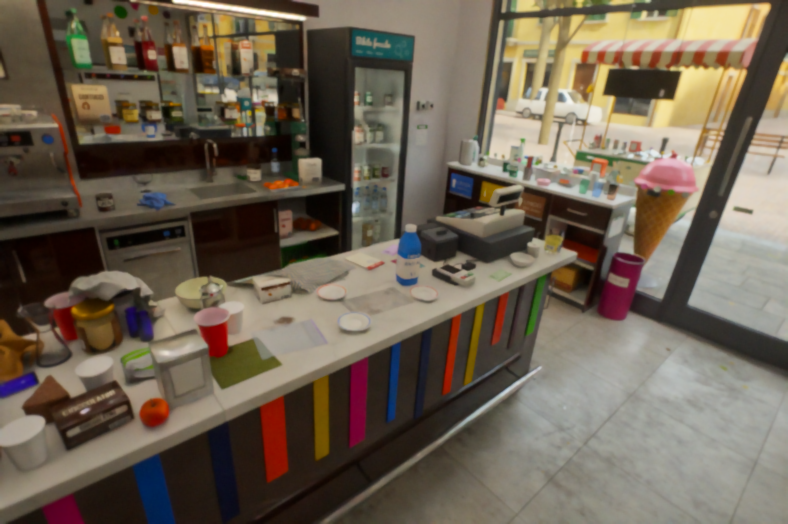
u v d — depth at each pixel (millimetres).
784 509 1844
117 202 2447
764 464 2065
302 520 1517
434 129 4371
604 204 2993
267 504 1364
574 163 5554
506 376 2265
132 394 1021
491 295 1638
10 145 1925
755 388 2602
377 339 1290
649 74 2924
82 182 2553
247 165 3033
